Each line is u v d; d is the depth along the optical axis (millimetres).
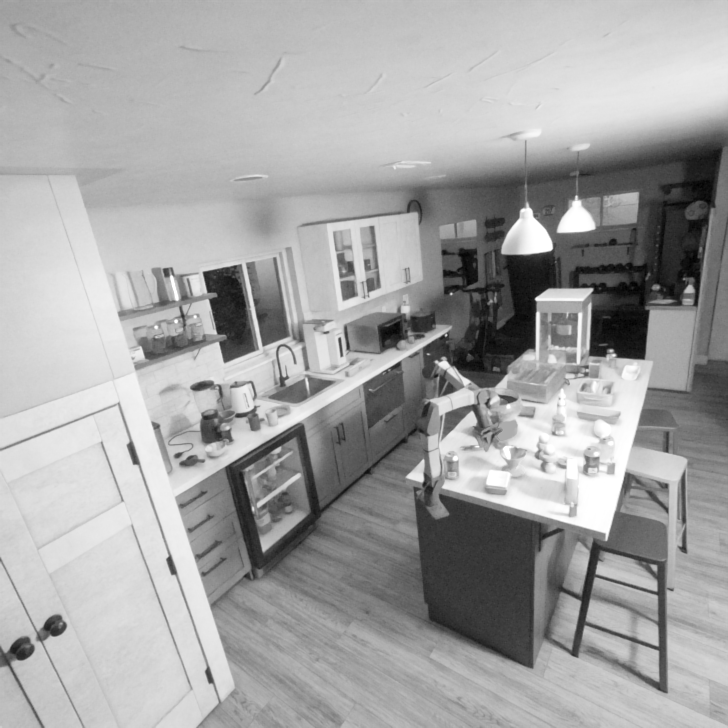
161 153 1242
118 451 1568
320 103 954
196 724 1968
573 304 2858
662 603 1791
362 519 3238
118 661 1655
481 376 5647
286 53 661
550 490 1847
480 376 5651
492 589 2021
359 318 4390
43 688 1448
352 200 4128
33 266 1319
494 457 2145
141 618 1712
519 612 1971
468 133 1593
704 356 5074
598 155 3342
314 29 594
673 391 4549
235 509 2599
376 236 3940
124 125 921
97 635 1581
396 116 1174
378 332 3929
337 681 2100
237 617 2530
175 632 1832
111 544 1589
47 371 1375
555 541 2151
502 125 1517
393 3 551
